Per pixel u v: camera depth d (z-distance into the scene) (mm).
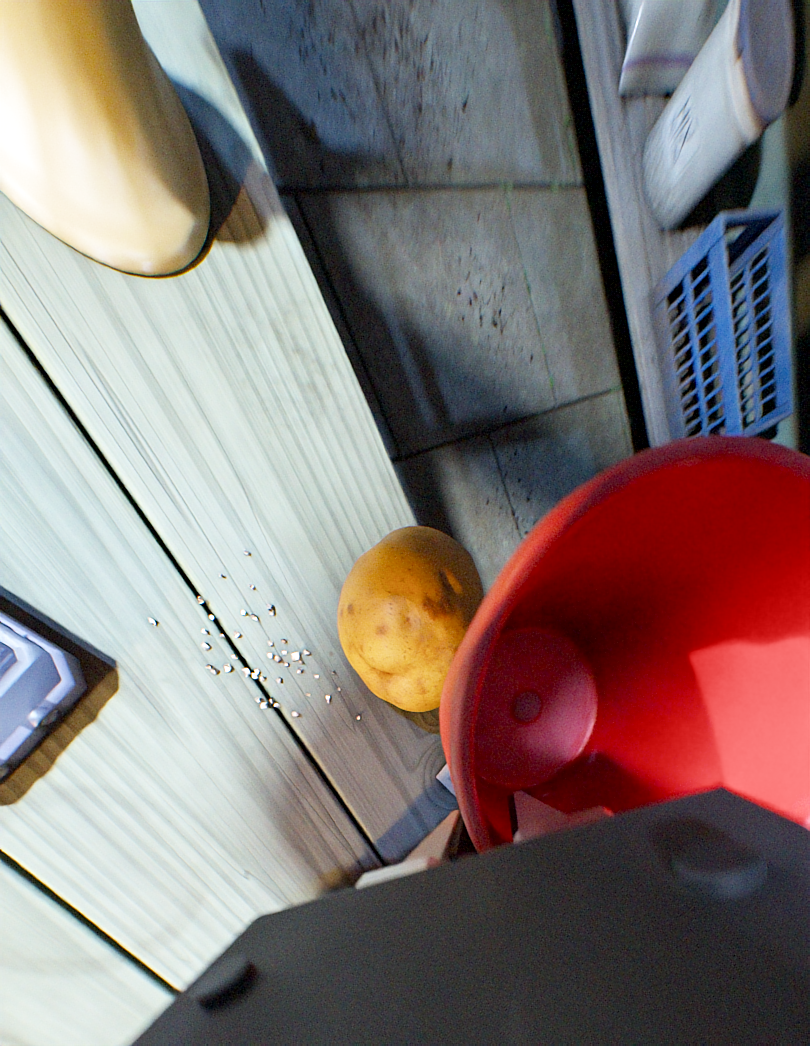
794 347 1024
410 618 151
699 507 73
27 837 153
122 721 162
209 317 153
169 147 129
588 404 1134
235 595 174
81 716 155
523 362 1007
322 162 728
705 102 717
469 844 95
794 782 100
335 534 190
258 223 156
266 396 167
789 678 97
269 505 174
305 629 191
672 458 58
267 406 168
